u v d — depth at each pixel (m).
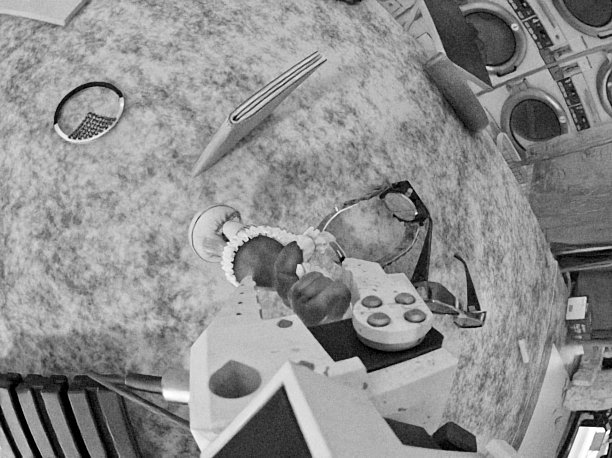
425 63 0.456
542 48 1.510
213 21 0.274
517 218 0.583
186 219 0.244
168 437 0.204
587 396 0.759
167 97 0.244
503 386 0.497
